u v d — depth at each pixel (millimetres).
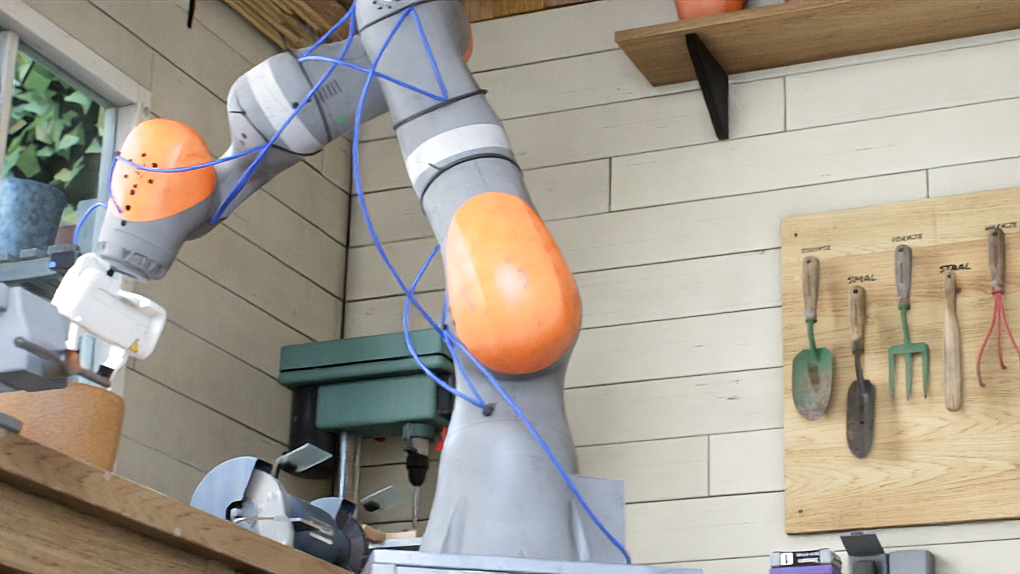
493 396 2534
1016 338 3675
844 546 3611
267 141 2653
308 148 2689
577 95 4217
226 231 3876
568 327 2490
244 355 3888
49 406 2594
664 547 3834
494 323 2453
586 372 4011
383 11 2582
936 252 3785
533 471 2427
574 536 2437
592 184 4138
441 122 2580
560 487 2440
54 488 2287
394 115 2614
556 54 4268
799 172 3967
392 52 2581
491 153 2574
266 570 2688
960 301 3737
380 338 3771
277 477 3791
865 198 3896
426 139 2584
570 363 4030
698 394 3904
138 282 3585
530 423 2464
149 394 3578
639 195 4087
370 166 4362
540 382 2558
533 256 2471
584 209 4127
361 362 3931
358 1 2613
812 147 3972
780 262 3924
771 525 3766
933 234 3798
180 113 3771
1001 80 3864
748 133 4036
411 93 2584
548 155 4199
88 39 3522
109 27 3585
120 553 2446
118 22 3618
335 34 4287
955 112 3879
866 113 3951
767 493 3789
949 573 3610
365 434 3815
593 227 4105
